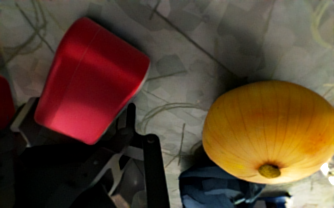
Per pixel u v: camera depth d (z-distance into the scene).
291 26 0.128
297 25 0.127
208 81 0.163
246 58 0.146
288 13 0.123
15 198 0.101
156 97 0.180
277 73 0.153
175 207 0.358
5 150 0.128
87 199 0.110
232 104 0.132
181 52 0.147
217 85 0.165
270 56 0.144
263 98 0.123
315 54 0.140
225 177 0.206
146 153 0.133
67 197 0.102
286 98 0.119
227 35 0.136
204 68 0.155
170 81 0.166
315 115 0.117
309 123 0.117
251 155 0.131
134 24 0.136
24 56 0.162
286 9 0.122
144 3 0.126
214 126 0.140
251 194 0.198
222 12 0.126
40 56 0.160
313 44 0.135
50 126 0.157
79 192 0.105
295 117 0.116
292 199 0.279
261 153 0.128
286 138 0.119
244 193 0.215
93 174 0.115
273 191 0.284
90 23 0.119
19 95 0.194
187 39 0.140
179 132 0.211
